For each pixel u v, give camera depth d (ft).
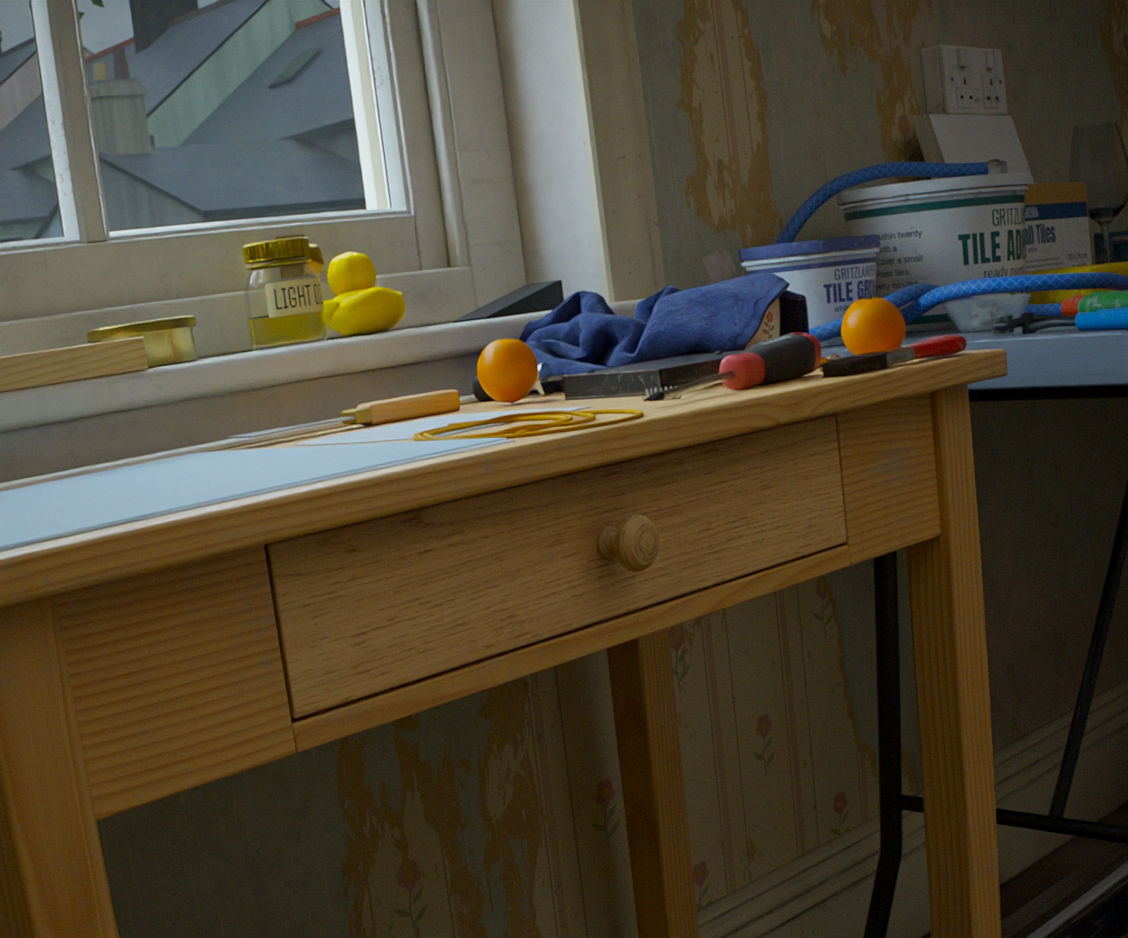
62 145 4.534
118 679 2.657
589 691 5.494
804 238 6.120
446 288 5.397
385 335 4.666
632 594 3.468
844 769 6.519
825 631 6.366
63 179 4.560
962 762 4.384
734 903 6.046
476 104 5.417
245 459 3.547
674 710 5.307
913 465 4.153
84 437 4.120
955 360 4.094
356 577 2.972
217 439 4.390
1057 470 7.543
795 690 6.261
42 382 3.967
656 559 3.512
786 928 6.216
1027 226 6.311
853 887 6.512
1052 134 7.360
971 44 6.850
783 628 6.183
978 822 4.445
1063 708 7.734
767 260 5.351
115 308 4.583
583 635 3.377
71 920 2.596
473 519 3.152
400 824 4.981
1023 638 7.421
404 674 3.064
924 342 4.108
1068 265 6.552
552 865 5.435
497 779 5.239
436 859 5.088
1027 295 5.730
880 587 5.791
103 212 4.619
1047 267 6.434
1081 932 6.415
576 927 5.535
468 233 5.437
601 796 5.570
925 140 6.396
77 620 2.598
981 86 6.712
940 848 4.501
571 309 4.996
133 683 2.676
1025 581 7.399
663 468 3.507
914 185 5.503
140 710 2.689
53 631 2.541
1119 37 7.789
